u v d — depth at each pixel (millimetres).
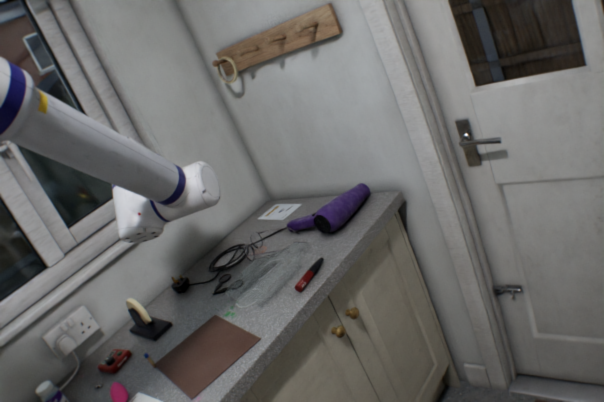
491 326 1580
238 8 1462
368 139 1457
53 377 1230
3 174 1211
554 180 1257
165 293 1489
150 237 1043
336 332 1226
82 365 1273
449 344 1755
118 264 1407
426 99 1300
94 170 741
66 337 1213
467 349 1712
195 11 1573
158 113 1539
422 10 1212
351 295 1332
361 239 1300
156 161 859
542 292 1485
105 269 1375
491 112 1258
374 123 1411
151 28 1527
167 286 1531
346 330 1295
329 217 1344
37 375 1198
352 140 1496
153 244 1502
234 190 1764
